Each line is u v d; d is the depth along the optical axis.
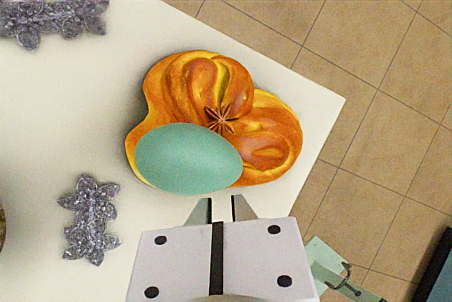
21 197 0.334
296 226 0.204
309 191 1.368
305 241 1.394
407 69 1.446
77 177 0.348
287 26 1.243
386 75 1.415
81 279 0.363
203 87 0.336
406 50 1.431
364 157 1.434
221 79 0.347
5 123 0.321
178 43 0.363
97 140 0.349
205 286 0.176
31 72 0.322
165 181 0.279
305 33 1.270
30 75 0.323
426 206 1.587
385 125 1.448
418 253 1.611
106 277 0.371
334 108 0.436
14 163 0.328
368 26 1.355
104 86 0.345
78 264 0.359
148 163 0.277
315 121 0.430
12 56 0.316
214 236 0.200
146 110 0.361
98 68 0.341
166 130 0.282
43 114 0.330
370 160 1.446
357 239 1.480
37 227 0.342
